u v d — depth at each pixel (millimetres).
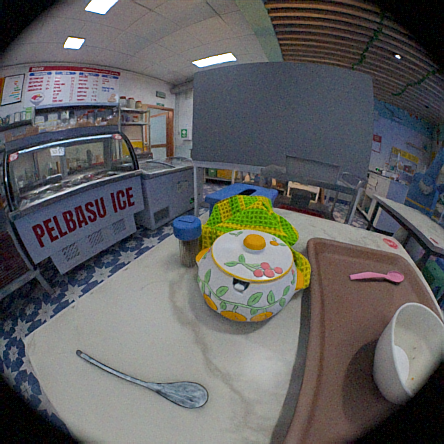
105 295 159
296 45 1084
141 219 1728
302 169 820
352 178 929
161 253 253
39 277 601
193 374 90
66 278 871
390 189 1351
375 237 293
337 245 244
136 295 169
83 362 70
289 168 857
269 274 122
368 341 84
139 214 1711
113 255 1245
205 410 57
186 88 3273
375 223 1653
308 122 943
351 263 215
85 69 1388
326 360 85
